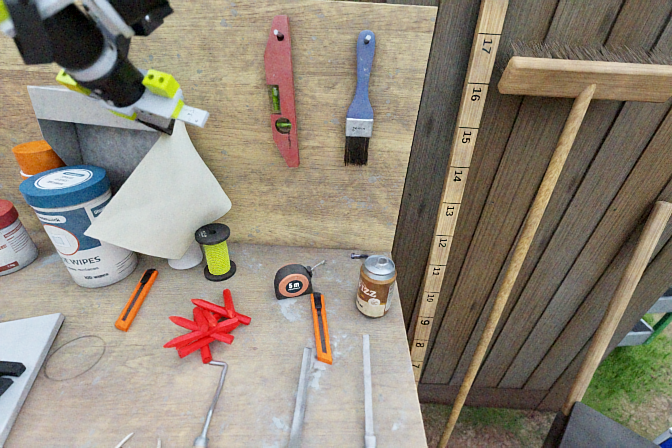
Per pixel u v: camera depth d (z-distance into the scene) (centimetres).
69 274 65.7
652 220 76.5
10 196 71.9
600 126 67.6
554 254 86.7
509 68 53.6
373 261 56.8
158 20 32.5
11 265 64.5
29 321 53.7
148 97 38.5
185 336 49.2
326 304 62.3
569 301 97.0
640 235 79.6
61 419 42.9
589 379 94.3
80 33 29.7
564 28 57.8
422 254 88.8
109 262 61.6
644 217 79.2
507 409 133.4
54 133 57.3
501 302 78.4
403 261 90.1
